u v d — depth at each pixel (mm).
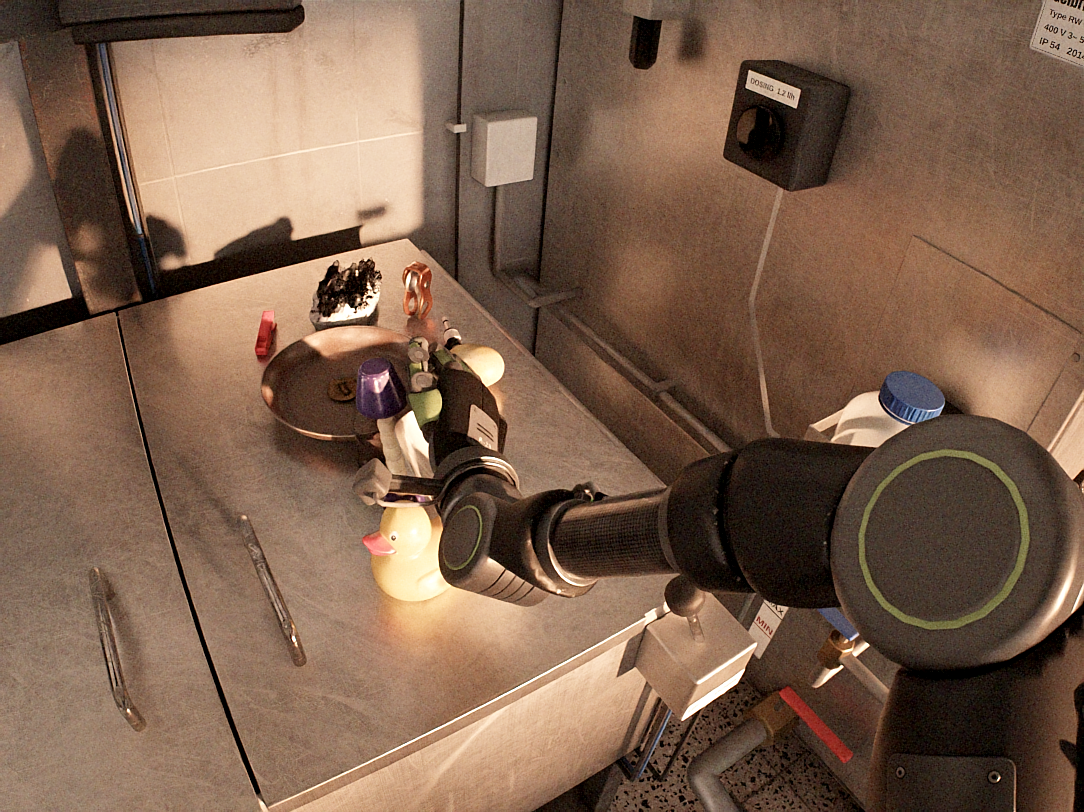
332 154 1095
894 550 222
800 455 285
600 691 682
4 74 748
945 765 185
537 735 661
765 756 1253
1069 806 166
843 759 1004
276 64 959
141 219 903
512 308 1516
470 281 1410
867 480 242
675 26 944
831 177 816
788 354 967
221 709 505
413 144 1166
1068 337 619
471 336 927
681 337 1154
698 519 309
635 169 1121
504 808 755
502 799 730
